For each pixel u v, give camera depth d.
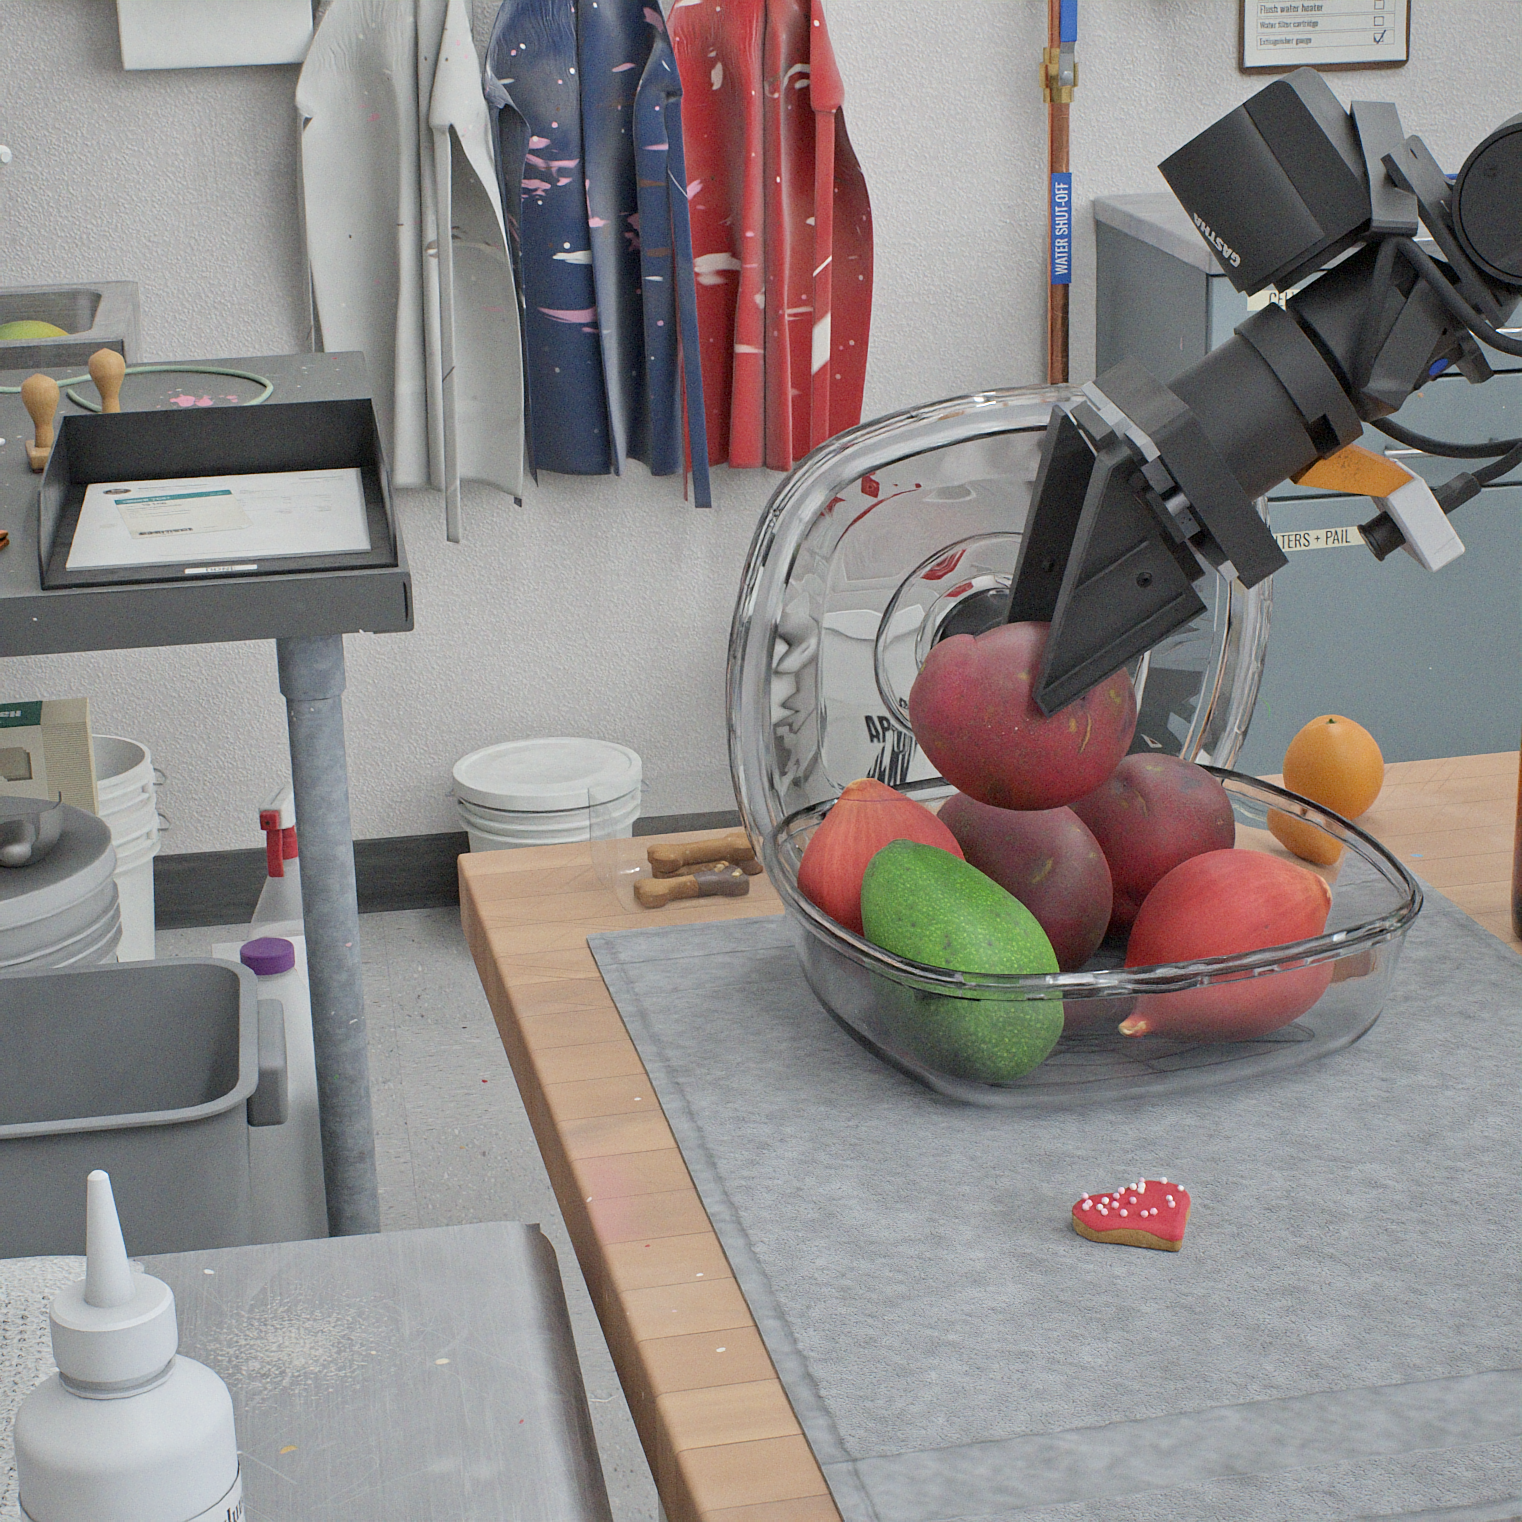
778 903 1.390
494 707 3.967
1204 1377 0.962
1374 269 1.089
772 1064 1.210
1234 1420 0.936
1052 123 3.782
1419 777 1.537
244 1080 1.936
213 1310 1.061
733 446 3.795
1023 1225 1.068
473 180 3.694
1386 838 1.451
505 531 3.899
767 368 3.779
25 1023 2.130
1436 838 1.449
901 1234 1.064
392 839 3.997
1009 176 3.864
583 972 1.316
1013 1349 0.984
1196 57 3.856
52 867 2.377
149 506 2.325
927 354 3.917
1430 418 3.530
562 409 3.793
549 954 1.337
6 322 3.629
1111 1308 1.008
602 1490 0.960
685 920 1.373
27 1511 0.745
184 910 3.980
